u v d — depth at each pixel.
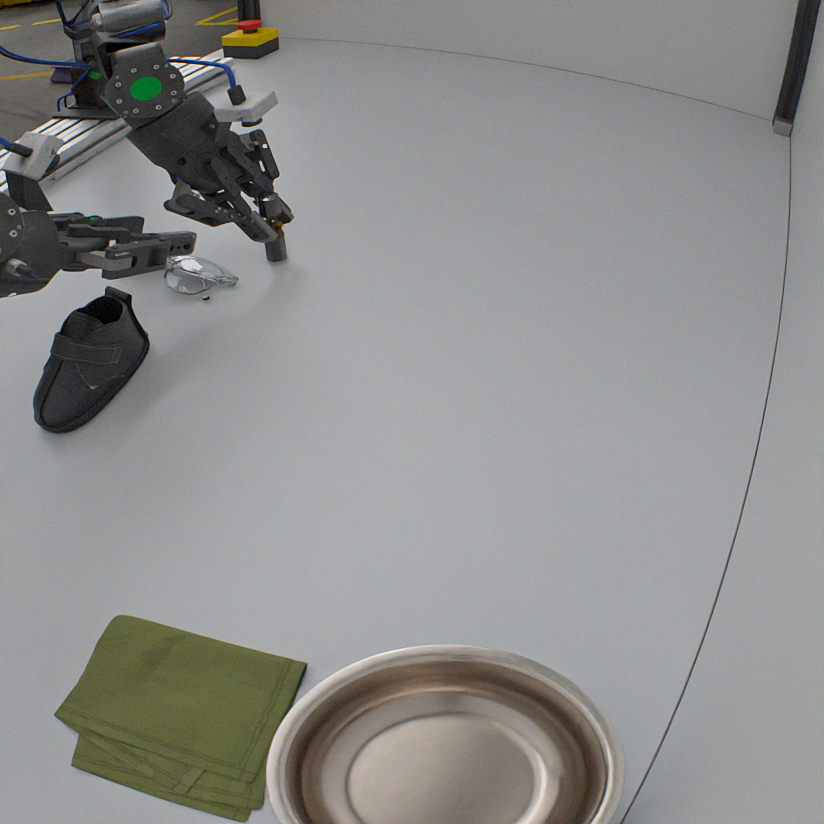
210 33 3.343
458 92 0.996
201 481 0.536
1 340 0.635
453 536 0.510
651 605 0.474
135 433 0.564
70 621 0.455
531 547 0.505
